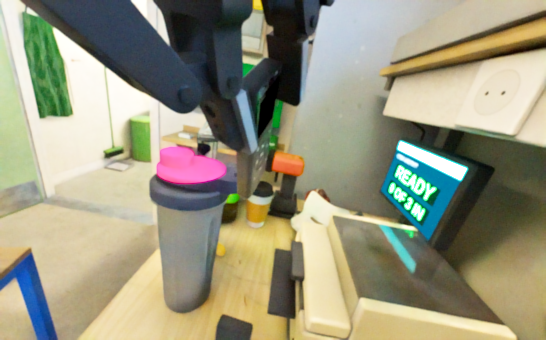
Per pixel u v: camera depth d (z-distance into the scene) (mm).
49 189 1828
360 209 761
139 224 1752
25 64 1513
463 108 284
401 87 476
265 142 148
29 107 1575
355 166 707
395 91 500
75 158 2196
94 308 1103
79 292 1163
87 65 2131
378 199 743
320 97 639
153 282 339
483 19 248
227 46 65
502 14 225
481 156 522
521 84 217
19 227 1495
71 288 1175
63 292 1148
